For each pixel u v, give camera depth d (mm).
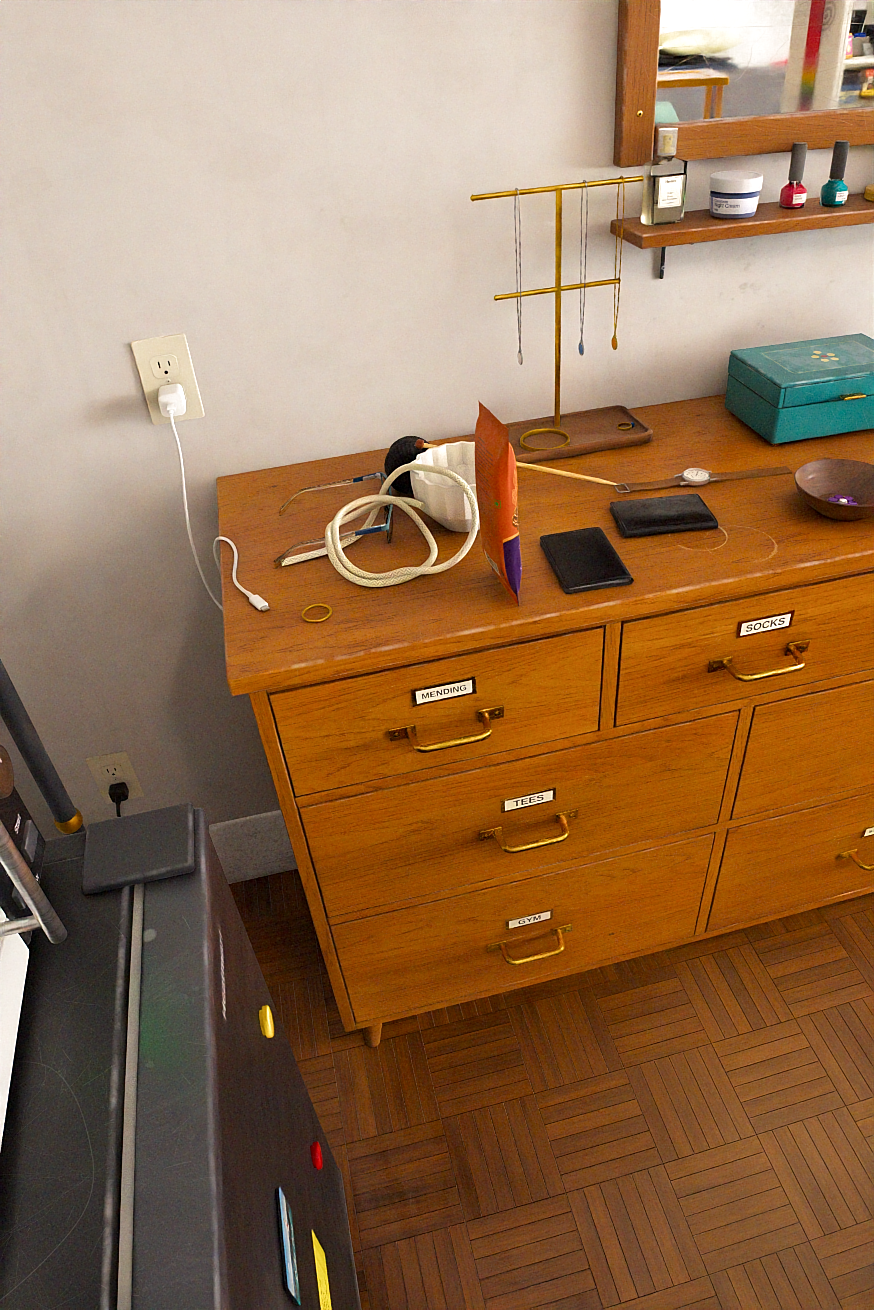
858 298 1264
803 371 1102
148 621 1320
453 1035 1416
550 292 1101
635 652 957
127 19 873
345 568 973
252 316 1088
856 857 1311
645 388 1276
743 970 1467
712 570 916
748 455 1123
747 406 1166
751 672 1021
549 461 1149
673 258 1166
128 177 963
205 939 627
